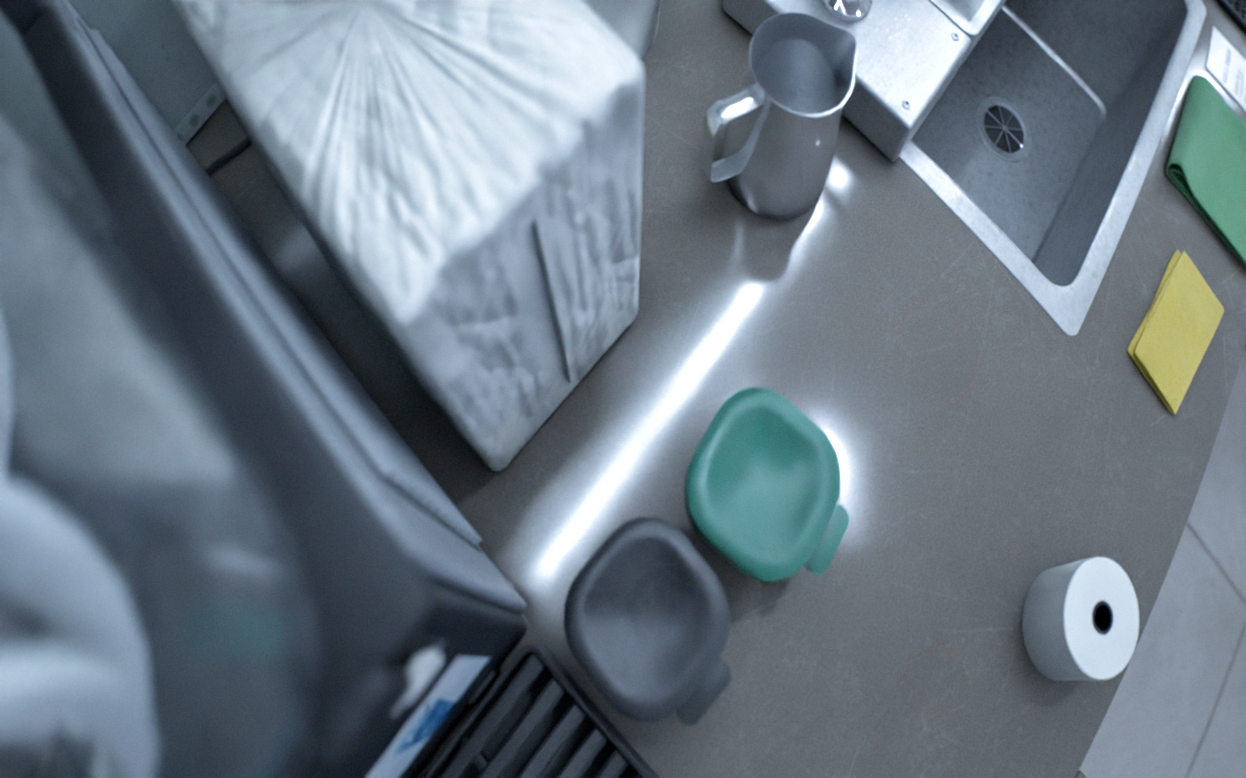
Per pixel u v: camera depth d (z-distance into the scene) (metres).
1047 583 0.458
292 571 0.182
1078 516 0.495
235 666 0.175
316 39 0.299
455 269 0.280
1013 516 0.495
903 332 0.529
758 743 0.459
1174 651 1.335
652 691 0.394
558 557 0.488
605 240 0.386
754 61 0.492
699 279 0.537
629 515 0.495
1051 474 0.503
